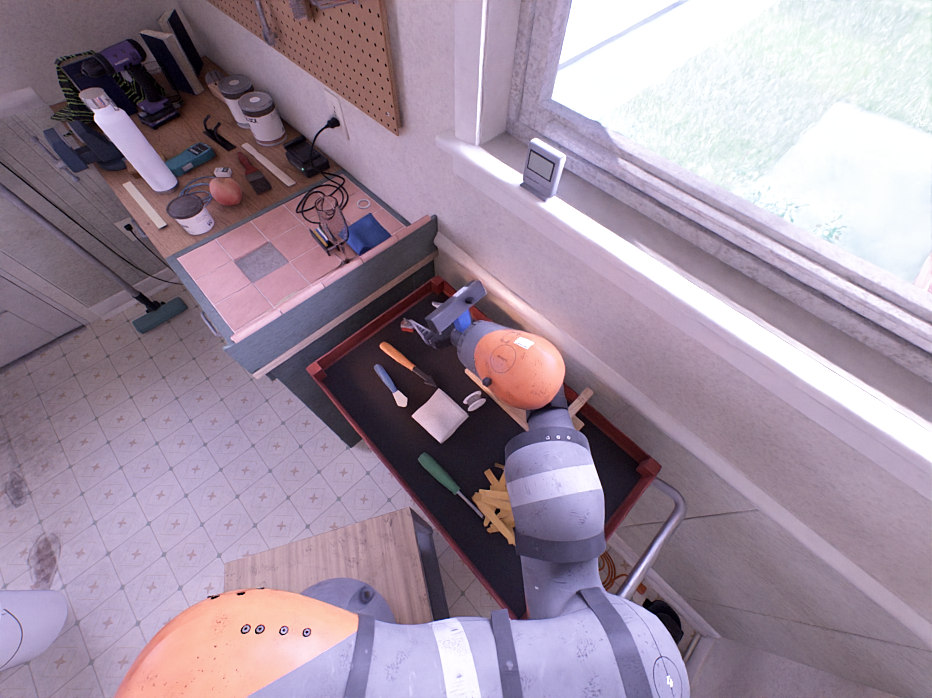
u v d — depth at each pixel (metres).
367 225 1.095
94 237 1.728
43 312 1.796
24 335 1.804
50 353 1.878
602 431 0.882
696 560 1.077
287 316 0.831
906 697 0.766
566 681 0.362
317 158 1.207
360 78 0.817
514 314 0.985
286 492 1.573
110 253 1.823
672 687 0.367
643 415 0.825
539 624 0.411
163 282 2.078
